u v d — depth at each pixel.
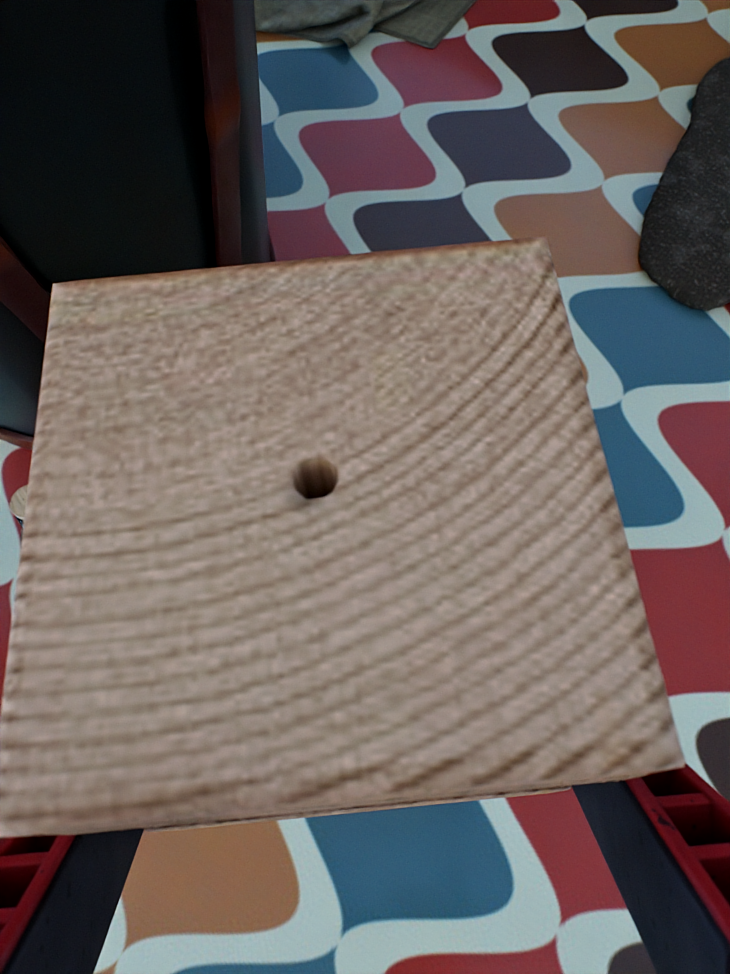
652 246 0.451
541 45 0.556
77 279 0.287
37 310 0.279
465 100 0.532
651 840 0.095
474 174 0.498
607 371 0.423
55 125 0.230
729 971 0.077
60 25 0.209
